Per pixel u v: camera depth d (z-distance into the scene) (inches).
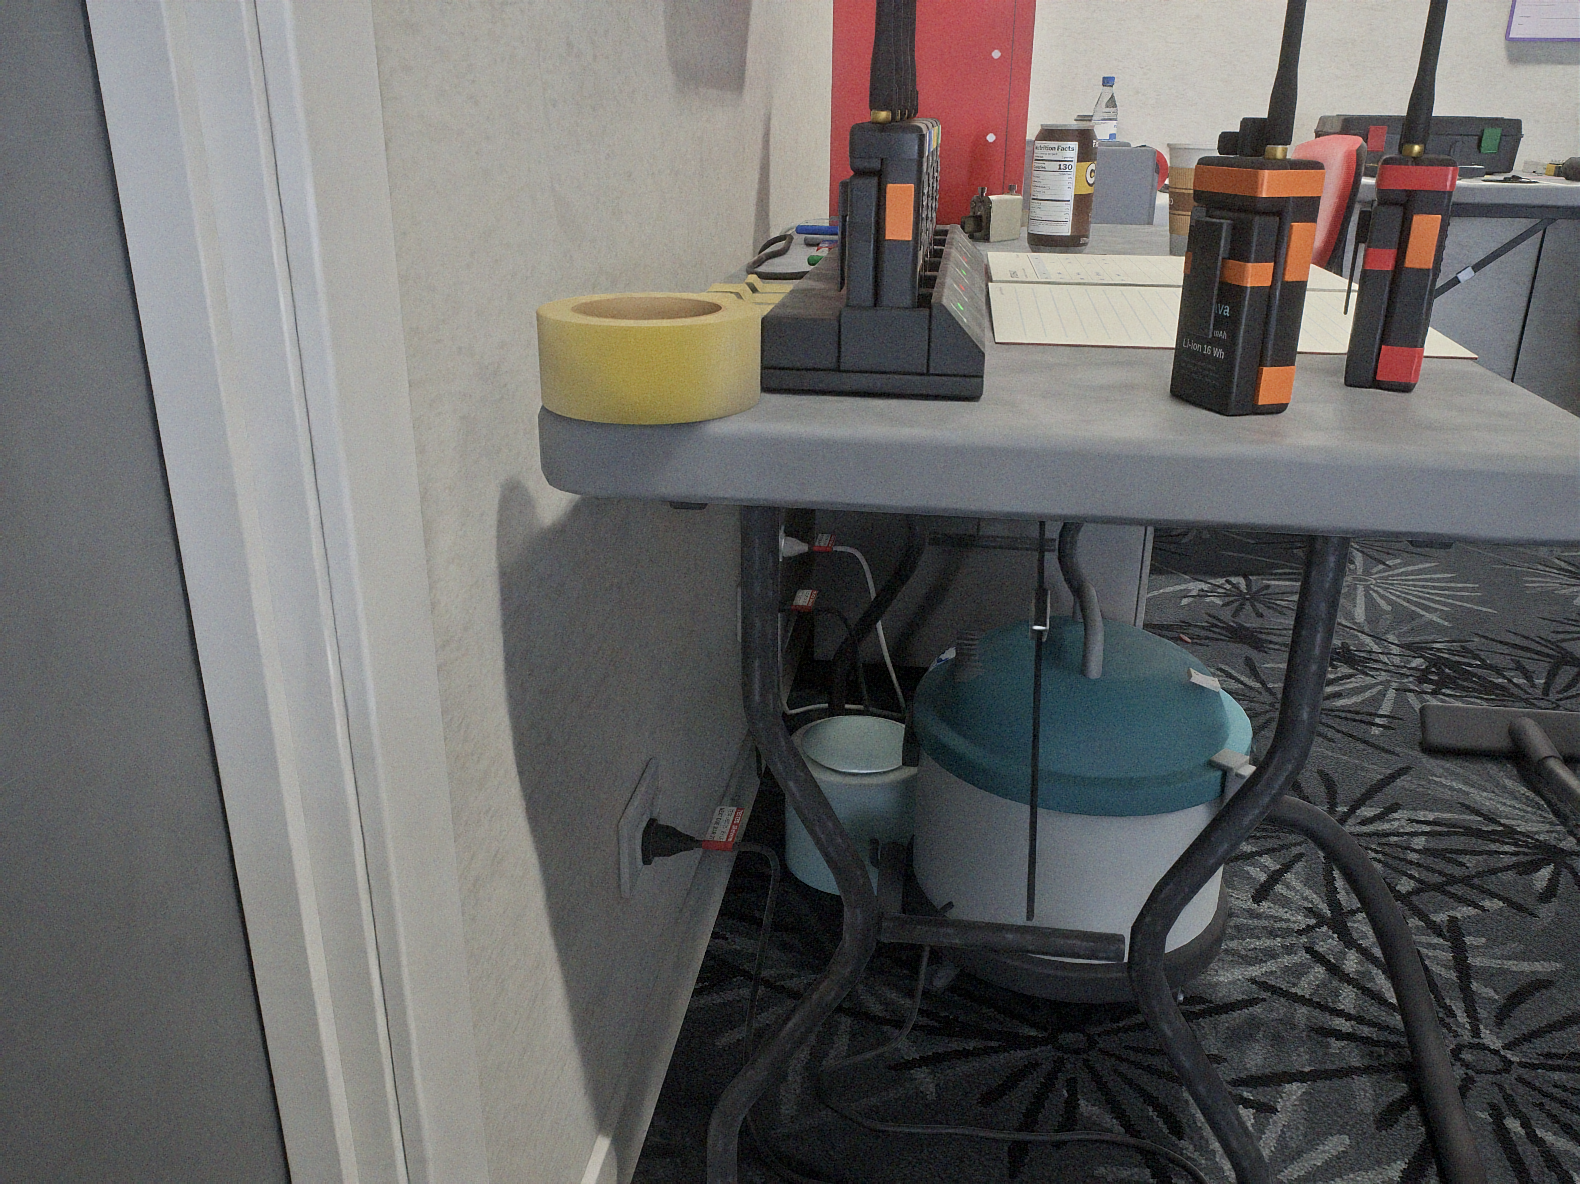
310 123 18.35
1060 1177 44.22
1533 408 26.58
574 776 35.75
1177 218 51.95
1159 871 47.94
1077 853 47.39
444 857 25.07
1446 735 72.91
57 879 17.95
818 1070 49.03
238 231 18.63
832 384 26.80
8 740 16.85
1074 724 47.05
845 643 70.41
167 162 17.88
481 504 27.49
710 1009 52.27
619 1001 42.58
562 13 30.79
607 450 25.30
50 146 16.94
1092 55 134.24
